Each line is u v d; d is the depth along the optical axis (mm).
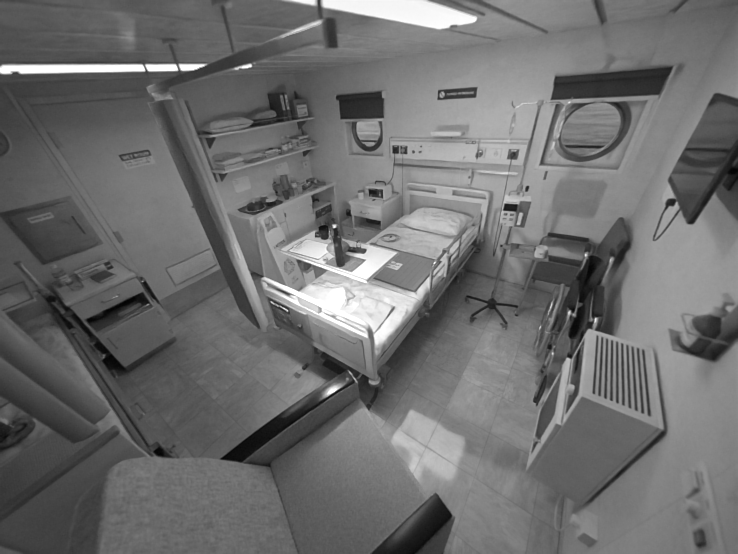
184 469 1004
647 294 1360
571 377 1173
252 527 1046
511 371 2158
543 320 2402
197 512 920
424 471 1652
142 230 2585
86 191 2217
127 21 771
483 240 2921
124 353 2360
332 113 3325
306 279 2427
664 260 1301
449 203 2922
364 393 2105
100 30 830
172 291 2951
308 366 2354
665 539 709
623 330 1513
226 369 2401
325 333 1687
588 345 1121
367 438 1387
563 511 1438
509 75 2204
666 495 759
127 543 700
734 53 1329
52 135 1992
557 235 2505
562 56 1983
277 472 1358
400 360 2329
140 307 2457
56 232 2116
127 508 758
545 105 2169
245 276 1882
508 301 2822
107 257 2435
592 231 2404
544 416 1360
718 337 765
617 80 1874
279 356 2473
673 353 962
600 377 1000
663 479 793
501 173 2545
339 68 2992
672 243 1279
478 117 2471
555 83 2036
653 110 1863
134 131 2344
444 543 1174
